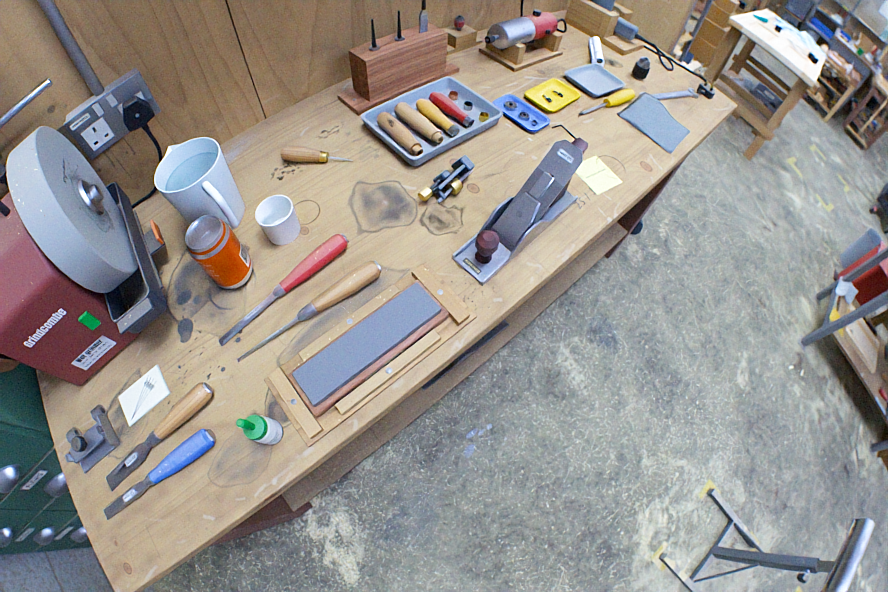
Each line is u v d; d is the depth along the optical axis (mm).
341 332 491
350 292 515
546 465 1274
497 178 631
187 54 473
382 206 598
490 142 669
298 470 433
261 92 637
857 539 519
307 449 445
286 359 491
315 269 531
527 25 722
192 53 478
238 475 424
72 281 345
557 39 780
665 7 1556
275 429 424
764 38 1487
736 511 1169
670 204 1809
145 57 423
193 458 412
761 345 1484
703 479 1236
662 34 1697
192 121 578
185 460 407
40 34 266
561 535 1168
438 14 747
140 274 478
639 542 1145
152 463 418
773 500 1173
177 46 449
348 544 1141
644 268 1629
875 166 2467
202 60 501
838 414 1324
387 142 639
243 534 734
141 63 425
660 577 1081
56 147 318
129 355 479
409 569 1114
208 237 437
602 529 1173
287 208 560
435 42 664
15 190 247
